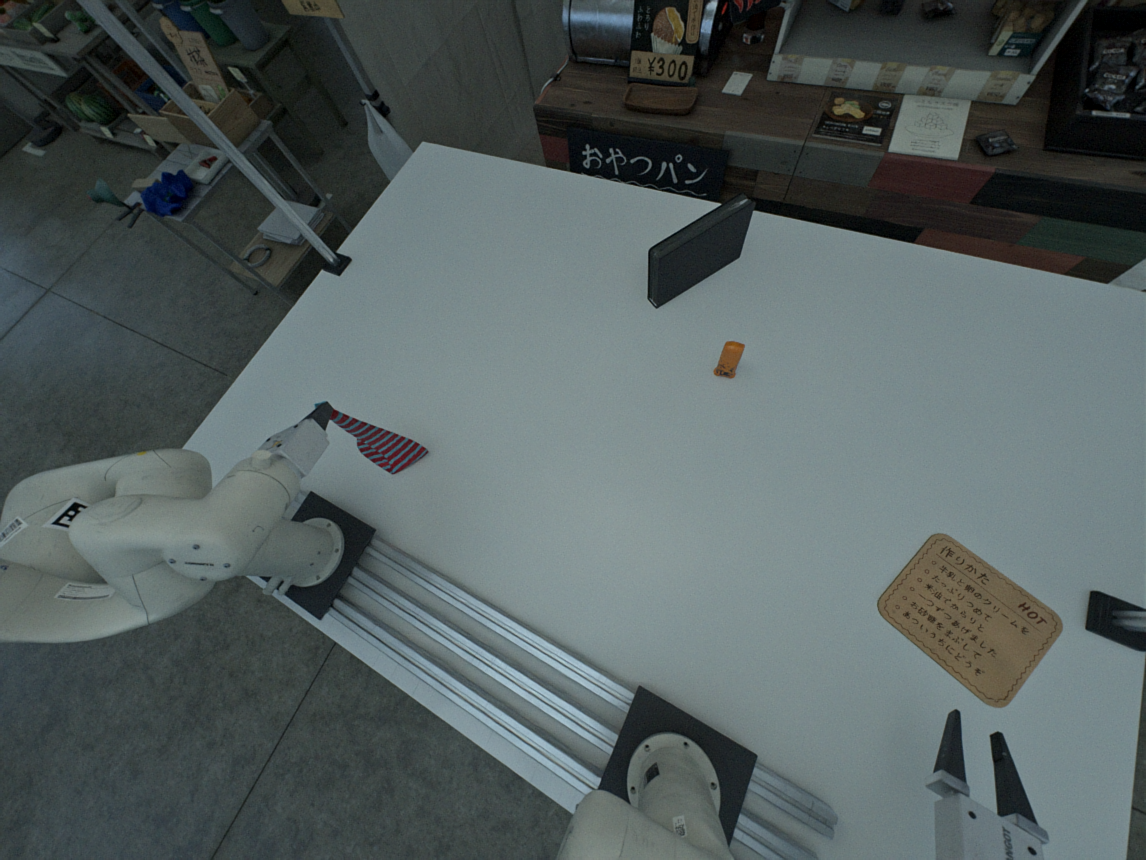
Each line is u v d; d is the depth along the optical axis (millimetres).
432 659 709
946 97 1058
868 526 684
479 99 2106
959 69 1016
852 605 649
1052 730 561
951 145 1001
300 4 1282
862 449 729
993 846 404
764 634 654
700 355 844
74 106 3027
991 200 1013
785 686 626
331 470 888
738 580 687
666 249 773
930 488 689
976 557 641
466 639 694
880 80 1087
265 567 650
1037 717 568
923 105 1059
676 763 530
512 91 2281
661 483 765
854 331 809
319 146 2677
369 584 760
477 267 1028
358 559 774
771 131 1119
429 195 1152
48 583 436
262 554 632
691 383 825
